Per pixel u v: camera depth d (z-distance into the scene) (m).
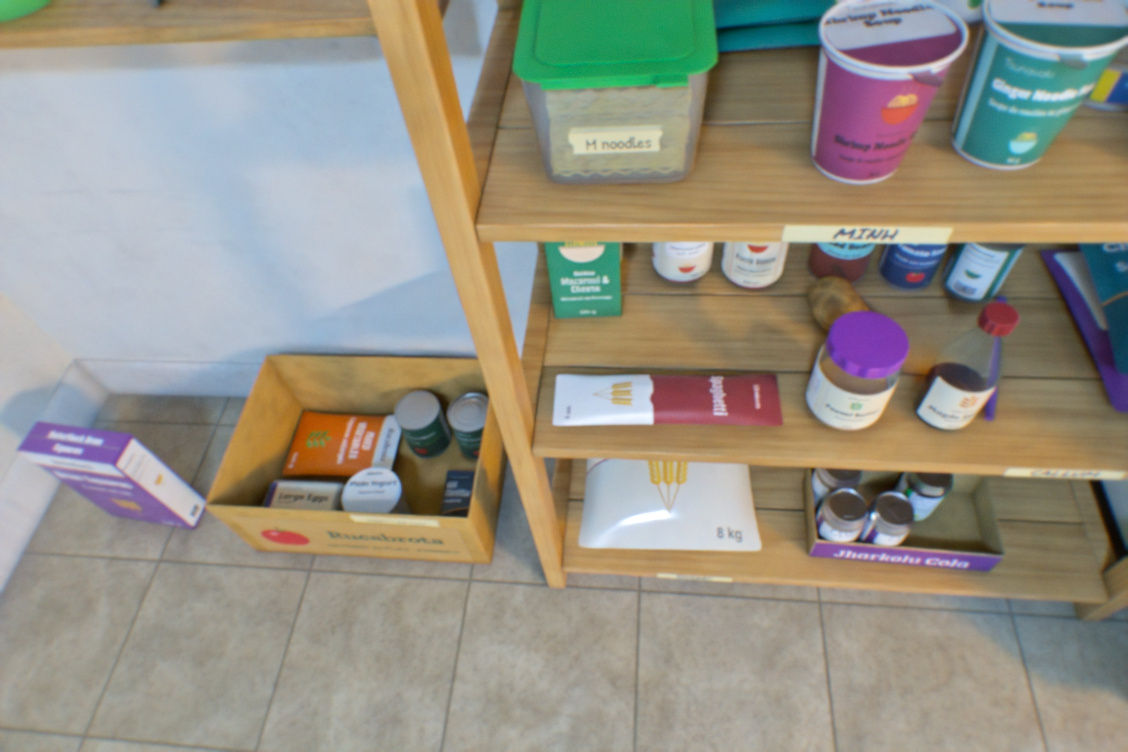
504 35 0.723
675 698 1.149
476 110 0.654
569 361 0.930
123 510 1.384
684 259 0.940
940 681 1.129
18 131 1.033
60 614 1.324
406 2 0.420
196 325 1.390
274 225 1.143
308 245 1.174
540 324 0.970
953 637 1.164
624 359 0.924
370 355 1.419
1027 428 0.817
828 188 0.554
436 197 0.542
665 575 1.171
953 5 0.647
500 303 0.673
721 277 0.989
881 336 0.754
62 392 1.495
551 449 0.857
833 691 1.134
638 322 0.957
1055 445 0.802
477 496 1.185
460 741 1.141
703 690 1.152
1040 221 0.515
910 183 0.549
